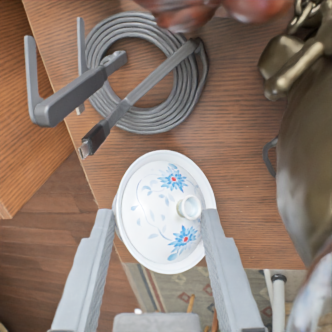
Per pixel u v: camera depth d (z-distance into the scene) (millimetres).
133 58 250
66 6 238
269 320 1783
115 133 292
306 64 117
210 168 288
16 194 329
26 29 373
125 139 292
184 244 252
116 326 110
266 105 245
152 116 263
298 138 117
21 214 1793
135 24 226
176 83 244
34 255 1992
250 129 259
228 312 156
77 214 1670
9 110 335
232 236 326
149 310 2003
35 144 365
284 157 131
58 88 280
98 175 324
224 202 305
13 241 1968
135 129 274
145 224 238
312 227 103
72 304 157
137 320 113
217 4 93
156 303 1940
